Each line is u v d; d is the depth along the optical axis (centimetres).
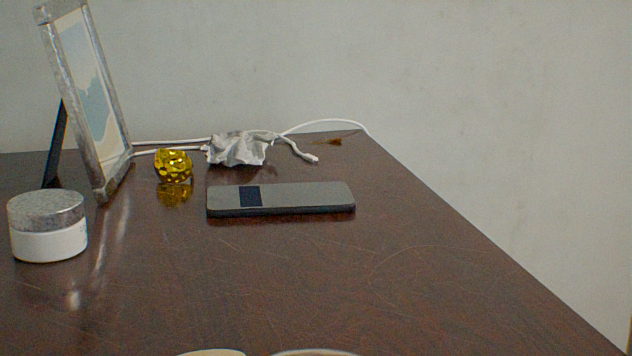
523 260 143.4
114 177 87.4
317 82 123.3
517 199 139.1
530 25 129.4
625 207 145.3
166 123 119.4
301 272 69.0
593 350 57.9
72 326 60.6
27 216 69.1
